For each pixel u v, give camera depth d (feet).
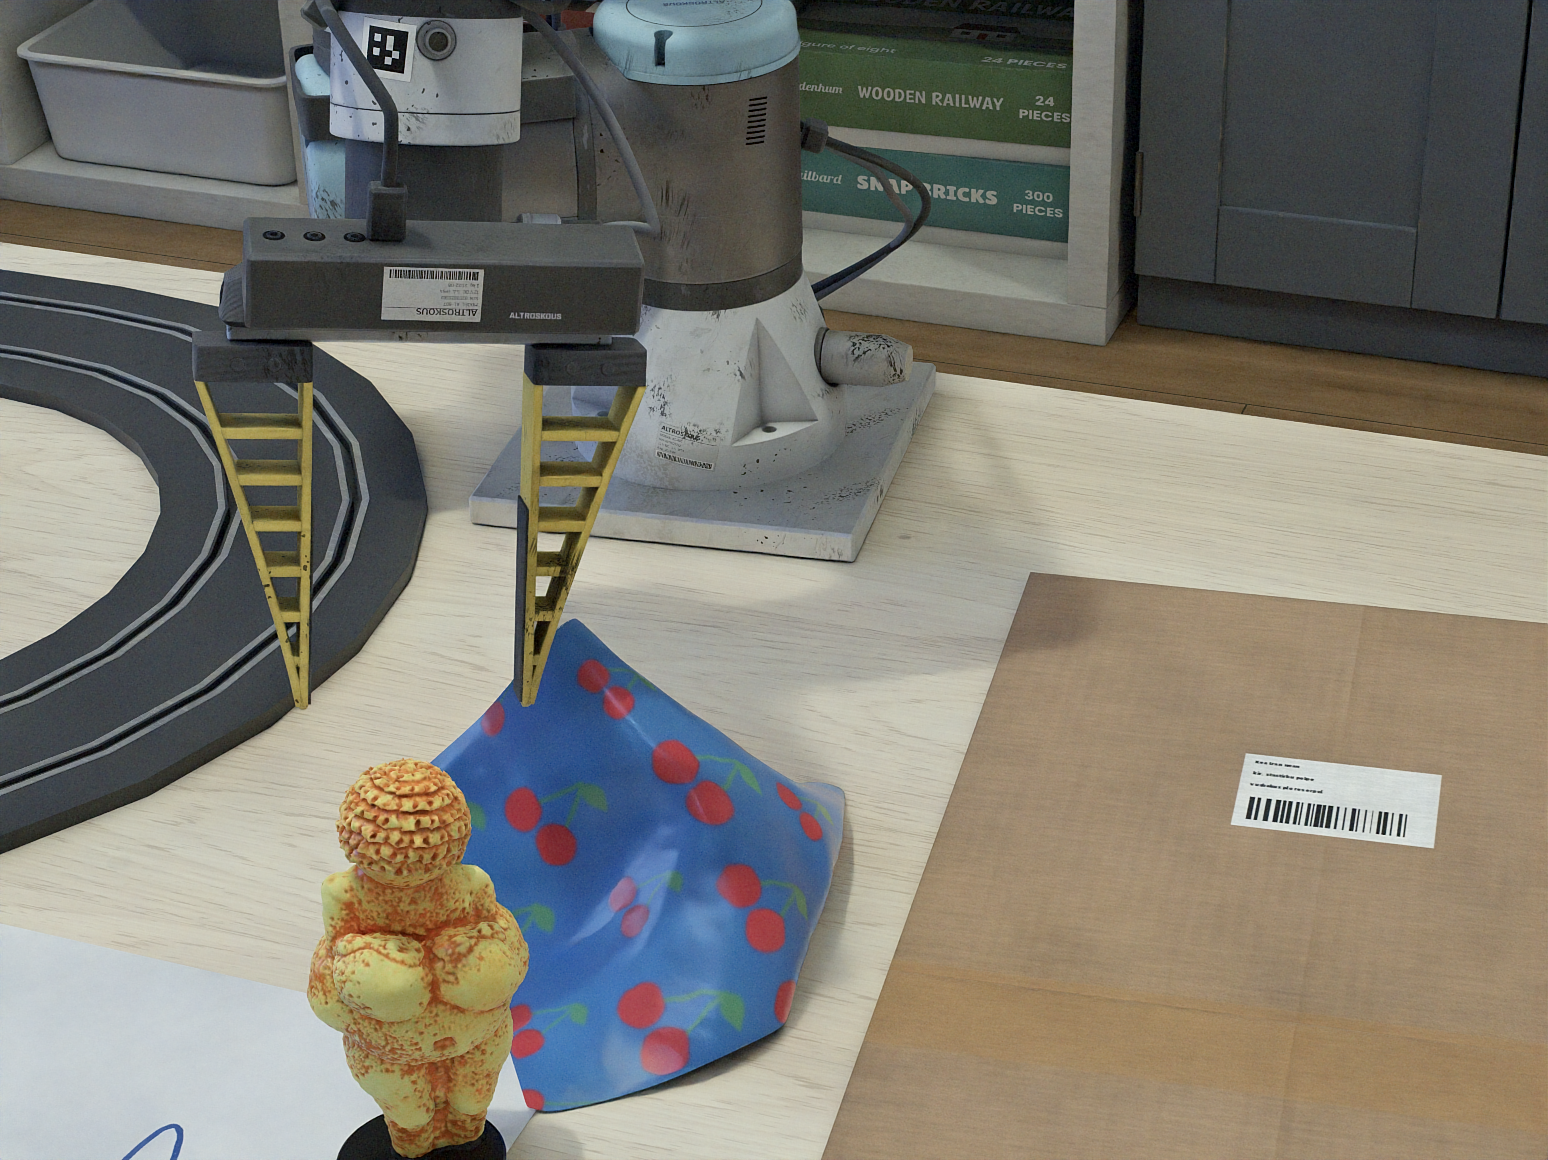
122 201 10.266
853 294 9.440
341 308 3.129
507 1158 3.305
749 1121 3.348
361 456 4.696
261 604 4.308
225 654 4.191
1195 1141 3.282
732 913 3.471
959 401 4.869
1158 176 9.000
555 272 3.152
